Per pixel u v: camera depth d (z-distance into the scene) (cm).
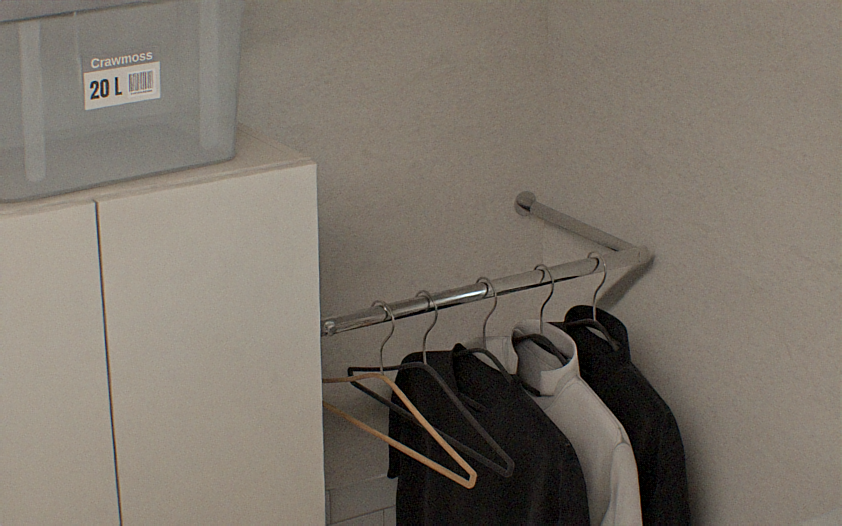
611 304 264.3
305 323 216.5
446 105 259.0
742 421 241.5
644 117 248.5
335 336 260.3
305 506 225.0
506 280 235.6
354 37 246.5
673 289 250.0
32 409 198.5
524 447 231.8
